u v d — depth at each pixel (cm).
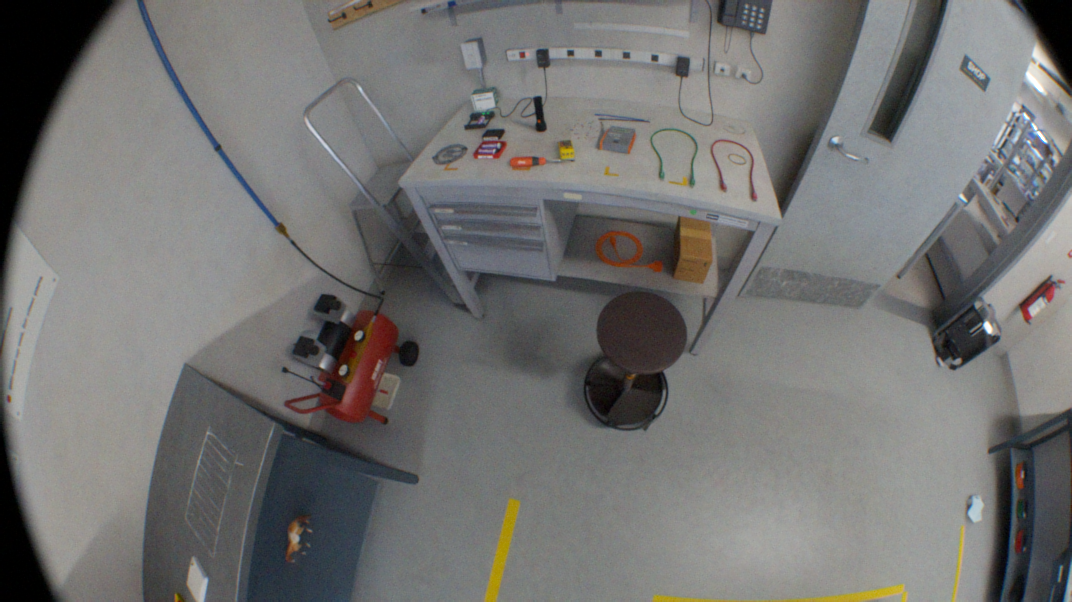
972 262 123.2
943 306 143.2
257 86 69.9
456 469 141.6
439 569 121.8
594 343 164.4
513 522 130.4
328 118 114.0
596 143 94.1
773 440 136.2
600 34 86.2
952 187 69.9
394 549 125.6
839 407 138.6
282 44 69.4
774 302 168.0
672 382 152.8
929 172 71.1
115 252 35.5
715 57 83.2
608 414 137.9
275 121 86.8
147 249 49.1
